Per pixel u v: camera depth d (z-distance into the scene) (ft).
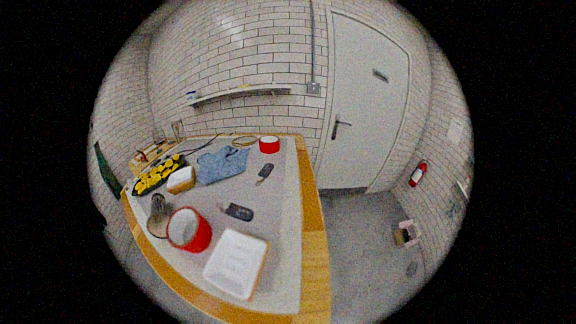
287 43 1.369
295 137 2.192
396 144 2.287
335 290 0.898
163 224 0.383
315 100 2.111
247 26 1.042
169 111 2.308
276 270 0.369
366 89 1.682
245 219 0.652
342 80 1.720
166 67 1.234
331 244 2.296
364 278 0.883
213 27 0.866
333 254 1.976
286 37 1.269
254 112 2.405
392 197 3.264
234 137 2.226
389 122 1.972
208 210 0.695
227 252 0.386
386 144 2.391
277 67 1.748
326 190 3.790
